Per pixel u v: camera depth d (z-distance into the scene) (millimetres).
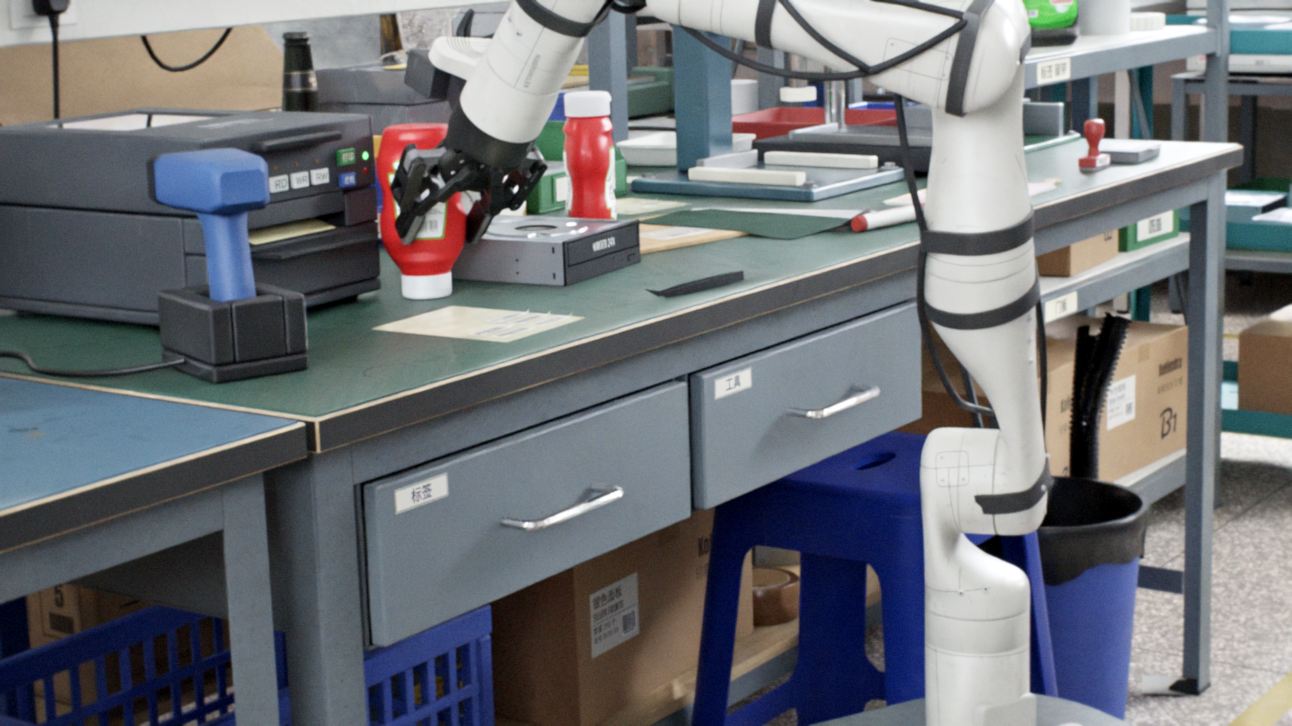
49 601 2660
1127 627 2954
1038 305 1907
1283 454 4386
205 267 1839
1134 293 4535
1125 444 3782
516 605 2551
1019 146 1812
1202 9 5690
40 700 2700
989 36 1692
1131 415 3790
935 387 3423
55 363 1772
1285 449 4424
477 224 2006
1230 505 4040
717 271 2107
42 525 1365
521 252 2067
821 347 2144
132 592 1808
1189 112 6370
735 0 1748
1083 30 3736
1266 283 6249
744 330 2052
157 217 1860
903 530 2430
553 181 2545
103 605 2617
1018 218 1811
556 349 1778
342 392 1632
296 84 2136
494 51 1852
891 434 2721
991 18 1697
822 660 2878
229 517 1530
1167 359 3881
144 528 1468
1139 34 3716
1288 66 5542
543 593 2527
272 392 1640
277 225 1939
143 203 1865
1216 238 3004
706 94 2708
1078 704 2246
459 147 1901
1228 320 5740
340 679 1638
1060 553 2866
